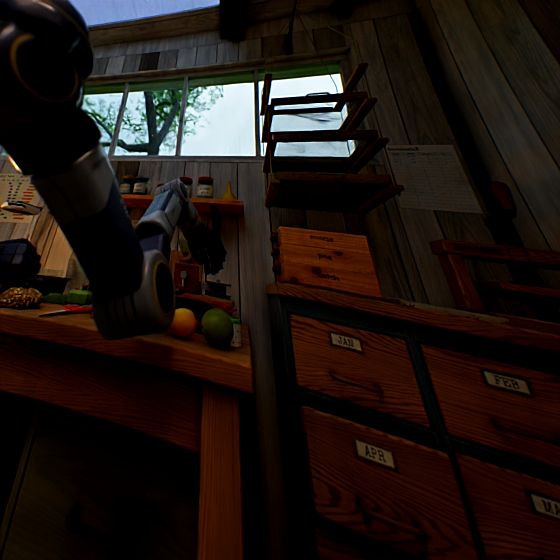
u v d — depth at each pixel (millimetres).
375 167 1197
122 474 525
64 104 268
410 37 1446
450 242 815
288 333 671
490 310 935
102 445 549
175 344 517
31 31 252
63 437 571
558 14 891
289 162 1148
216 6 1786
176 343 526
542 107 922
